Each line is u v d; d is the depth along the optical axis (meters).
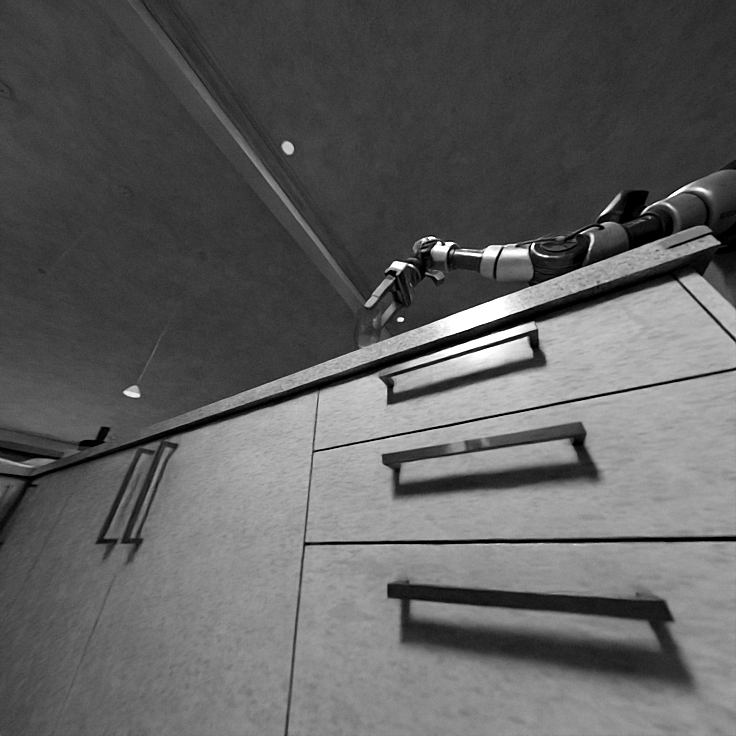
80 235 3.058
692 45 1.655
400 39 1.635
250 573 0.441
